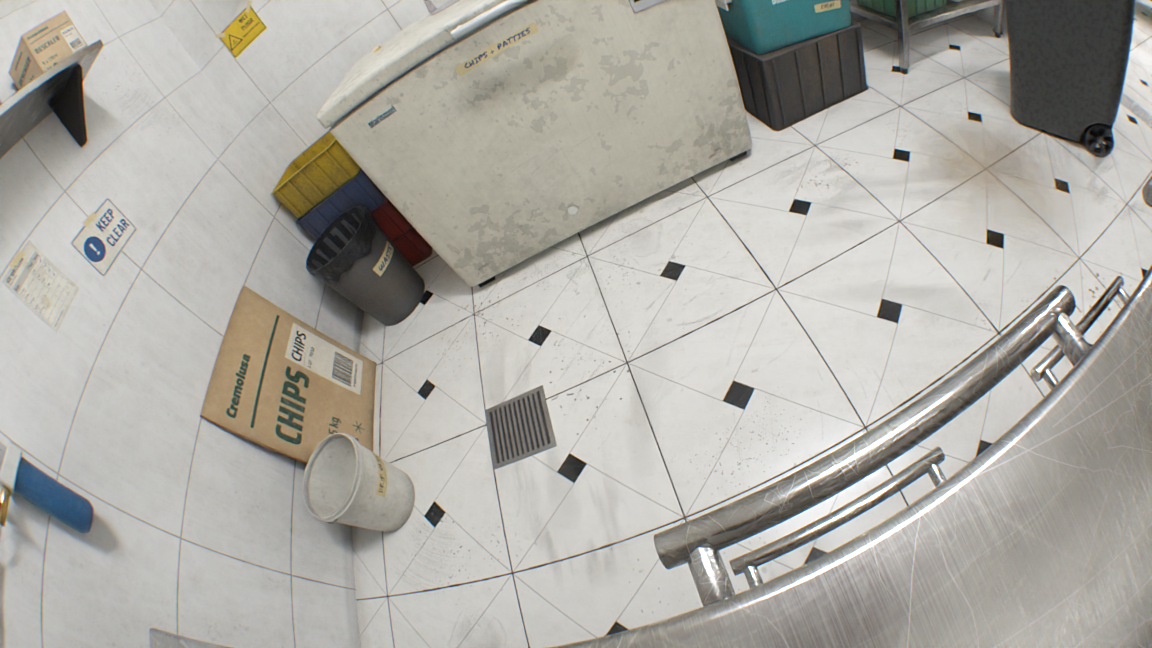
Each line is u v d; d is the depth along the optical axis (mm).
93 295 623
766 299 1144
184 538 630
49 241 495
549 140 1272
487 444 1219
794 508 189
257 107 1445
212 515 748
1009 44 888
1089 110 731
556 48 1080
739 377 1049
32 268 430
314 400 1264
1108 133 708
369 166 1169
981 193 1003
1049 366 378
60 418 427
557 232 1518
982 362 178
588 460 1075
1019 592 59
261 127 1512
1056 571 55
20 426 304
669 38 1123
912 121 1280
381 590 1027
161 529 580
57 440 398
